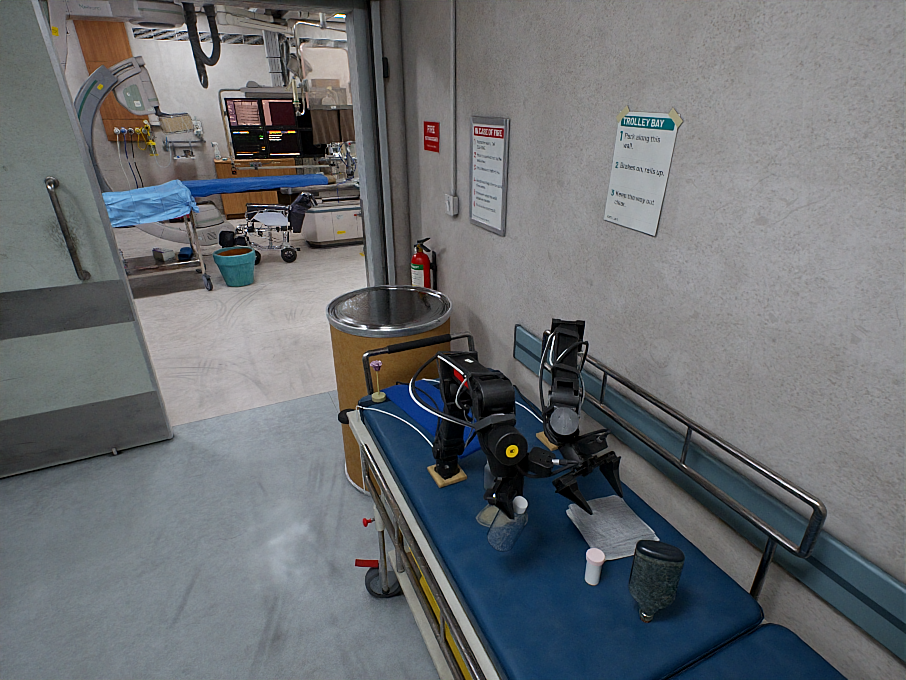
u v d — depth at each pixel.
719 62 1.124
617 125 1.423
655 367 1.461
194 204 4.841
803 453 1.116
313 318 4.533
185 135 8.023
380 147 2.771
